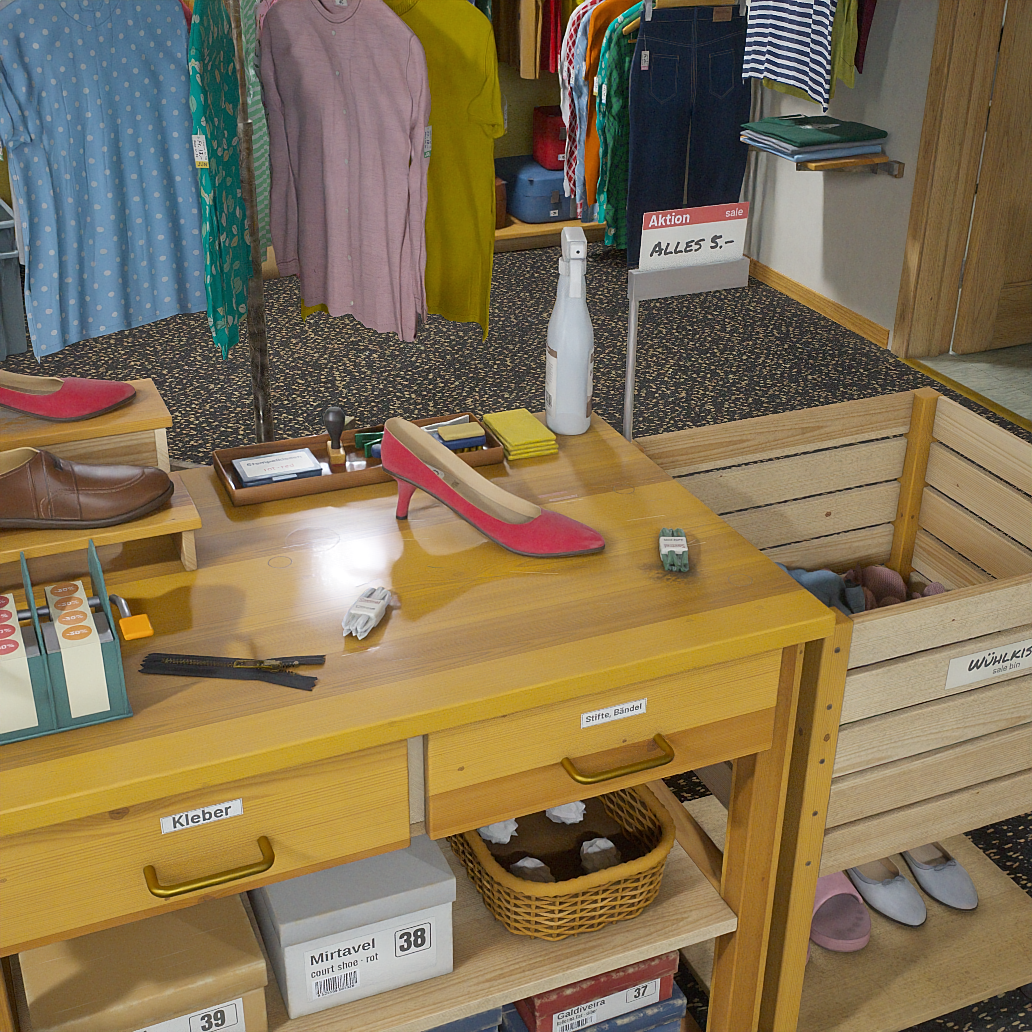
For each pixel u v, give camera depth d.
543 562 1.496
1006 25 3.856
